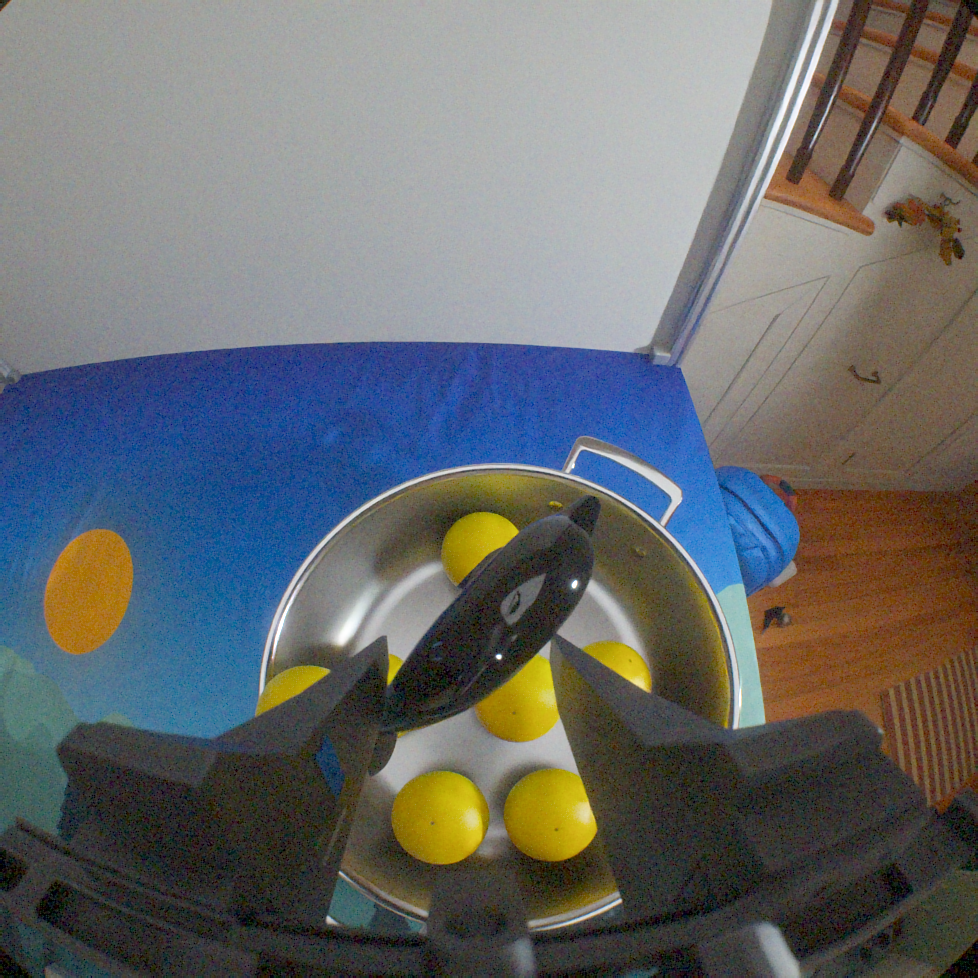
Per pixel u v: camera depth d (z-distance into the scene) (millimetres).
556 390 460
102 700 267
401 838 205
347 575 310
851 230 526
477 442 421
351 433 421
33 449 395
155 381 454
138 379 456
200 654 302
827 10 137
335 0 181
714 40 196
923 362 784
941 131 413
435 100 259
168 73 199
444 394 451
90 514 357
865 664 1047
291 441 413
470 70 239
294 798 57
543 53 225
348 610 316
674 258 382
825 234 551
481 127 281
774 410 1012
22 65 132
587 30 206
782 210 528
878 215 493
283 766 55
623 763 69
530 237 373
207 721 275
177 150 261
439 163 308
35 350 430
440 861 199
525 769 274
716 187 308
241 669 300
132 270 361
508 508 347
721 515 391
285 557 352
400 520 322
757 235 582
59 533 342
